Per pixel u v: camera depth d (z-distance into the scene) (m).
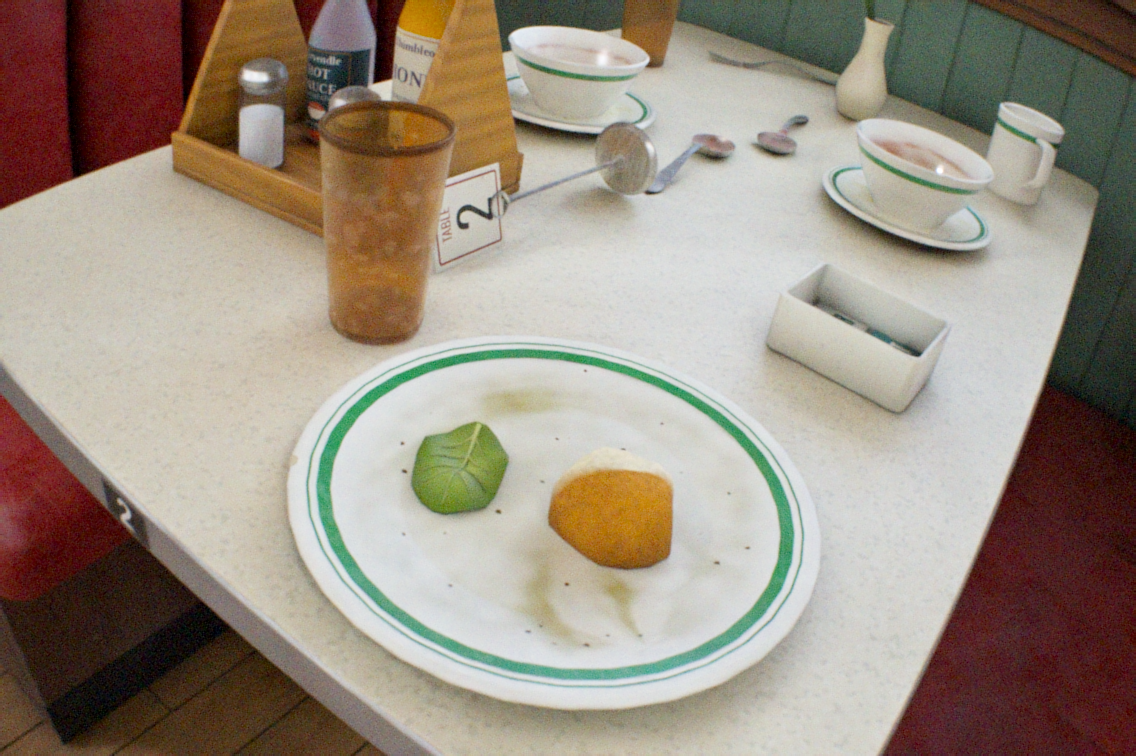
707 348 0.603
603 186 0.792
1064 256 0.866
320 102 0.733
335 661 0.363
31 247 0.584
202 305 0.557
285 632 0.372
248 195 0.670
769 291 0.681
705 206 0.791
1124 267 1.175
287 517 0.425
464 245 0.639
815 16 1.307
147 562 1.044
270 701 1.159
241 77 0.655
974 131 1.189
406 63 0.675
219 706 1.133
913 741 0.713
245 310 0.559
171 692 1.132
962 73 1.212
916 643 0.416
